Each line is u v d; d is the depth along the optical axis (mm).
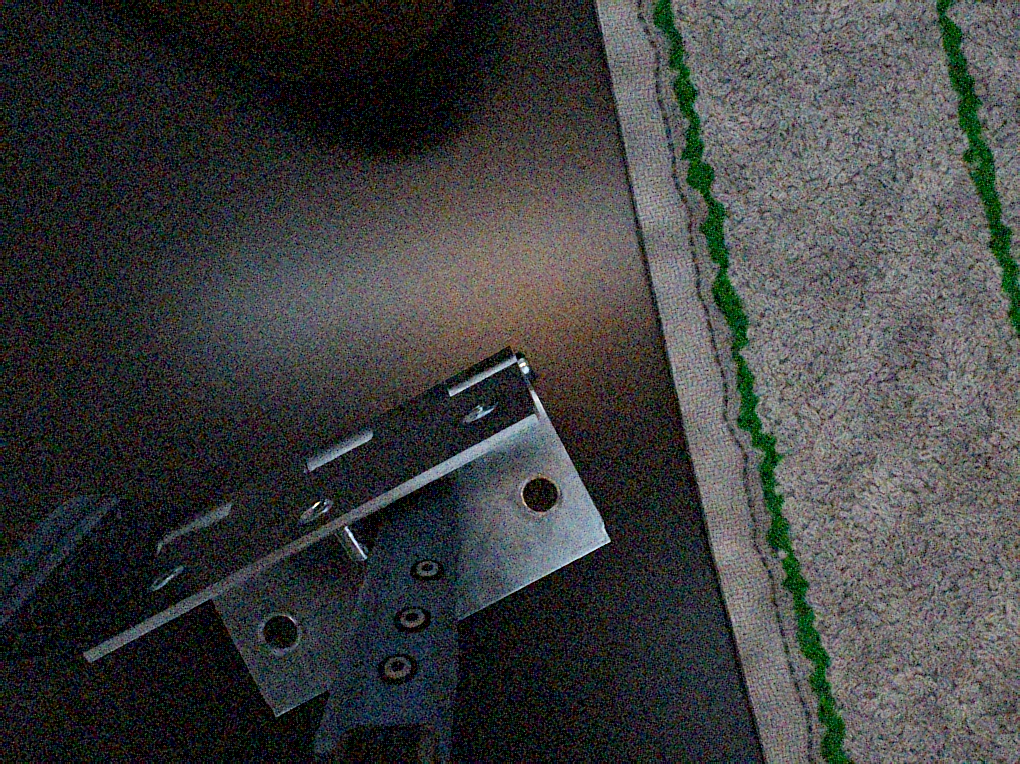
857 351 144
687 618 148
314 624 149
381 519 123
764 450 144
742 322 145
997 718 141
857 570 143
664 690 148
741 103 146
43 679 57
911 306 144
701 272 146
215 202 155
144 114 157
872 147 145
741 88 146
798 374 144
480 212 152
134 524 135
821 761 142
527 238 152
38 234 157
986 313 143
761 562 144
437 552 111
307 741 151
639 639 148
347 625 149
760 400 144
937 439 143
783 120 146
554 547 148
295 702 150
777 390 144
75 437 155
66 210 157
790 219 145
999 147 144
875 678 142
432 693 87
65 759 56
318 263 154
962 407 143
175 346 155
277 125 155
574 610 149
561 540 148
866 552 143
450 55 154
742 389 145
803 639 143
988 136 144
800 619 143
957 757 141
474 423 118
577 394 150
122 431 155
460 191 153
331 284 154
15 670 57
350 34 116
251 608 150
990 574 141
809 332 144
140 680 153
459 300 152
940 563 142
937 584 142
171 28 157
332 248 154
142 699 153
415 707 84
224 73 156
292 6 110
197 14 114
